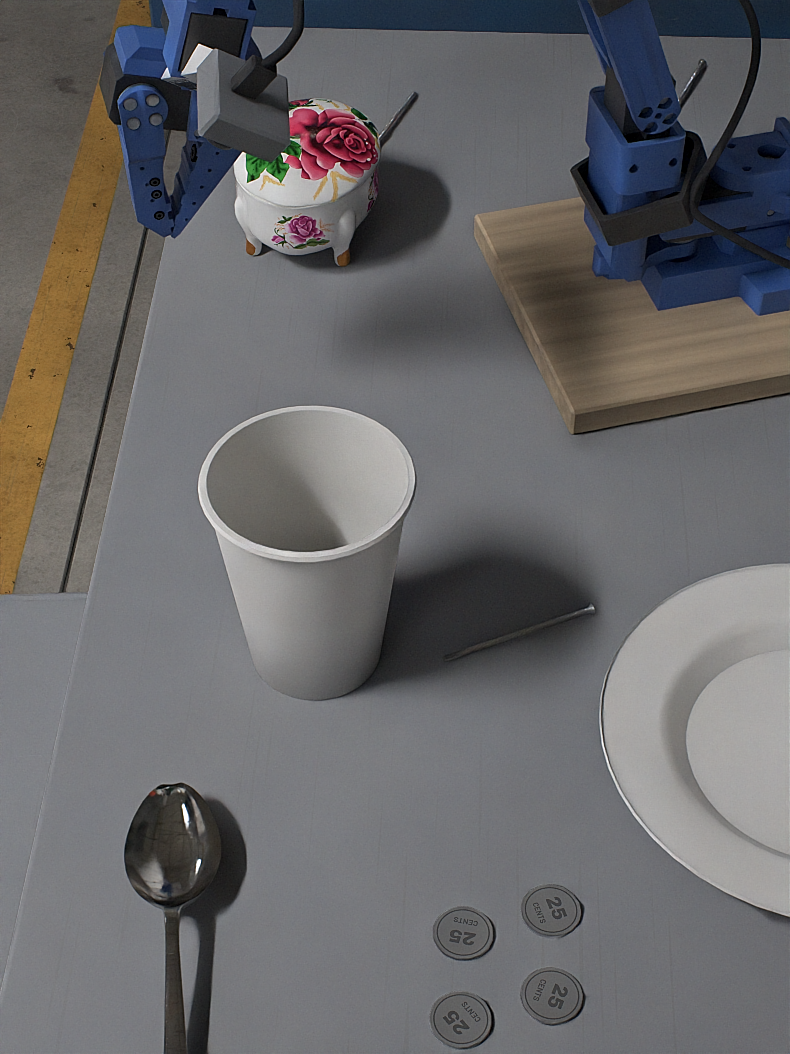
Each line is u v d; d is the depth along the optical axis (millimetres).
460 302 1010
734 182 941
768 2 2275
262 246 1045
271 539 828
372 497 806
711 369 947
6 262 2205
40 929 742
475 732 808
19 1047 706
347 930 741
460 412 950
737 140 958
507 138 1116
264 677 824
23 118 2411
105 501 1930
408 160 1101
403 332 993
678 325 970
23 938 739
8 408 2028
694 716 807
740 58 1175
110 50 821
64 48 2525
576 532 891
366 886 755
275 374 970
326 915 745
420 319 1000
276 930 741
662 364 949
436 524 895
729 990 722
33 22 2571
